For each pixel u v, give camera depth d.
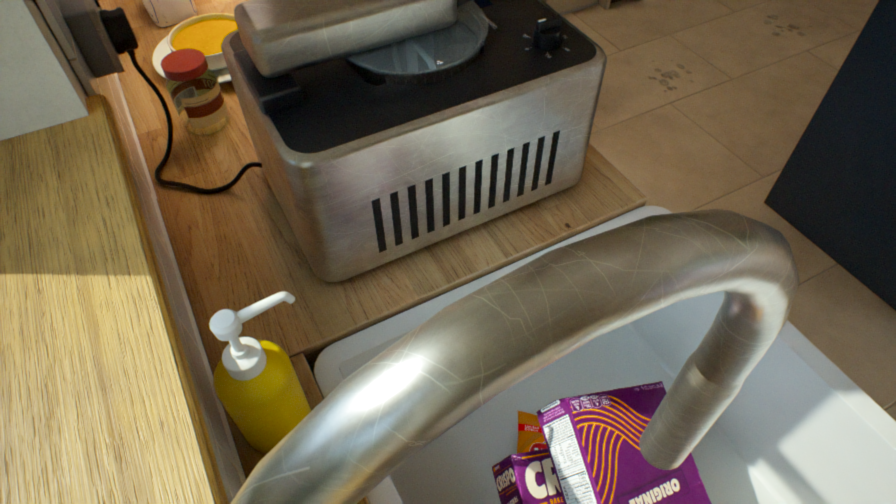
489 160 0.711
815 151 1.847
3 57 0.581
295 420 0.587
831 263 1.926
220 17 1.074
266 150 0.692
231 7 1.180
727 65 2.629
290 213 0.720
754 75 2.582
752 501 0.813
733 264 0.154
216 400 0.634
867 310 1.810
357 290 0.743
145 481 0.406
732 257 0.153
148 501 0.398
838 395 0.665
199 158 0.899
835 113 1.744
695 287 0.147
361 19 0.616
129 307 0.497
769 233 0.172
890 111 1.606
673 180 2.171
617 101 2.468
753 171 2.200
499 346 0.126
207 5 1.185
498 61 0.691
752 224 0.164
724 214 0.161
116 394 0.447
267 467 0.136
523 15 0.756
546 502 0.697
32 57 0.593
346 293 0.740
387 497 0.595
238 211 0.829
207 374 0.653
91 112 0.662
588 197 0.845
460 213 0.754
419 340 0.130
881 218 1.739
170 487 0.404
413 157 0.646
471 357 0.125
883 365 1.692
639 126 2.366
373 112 0.632
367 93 0.653
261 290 0.744
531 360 0.130
